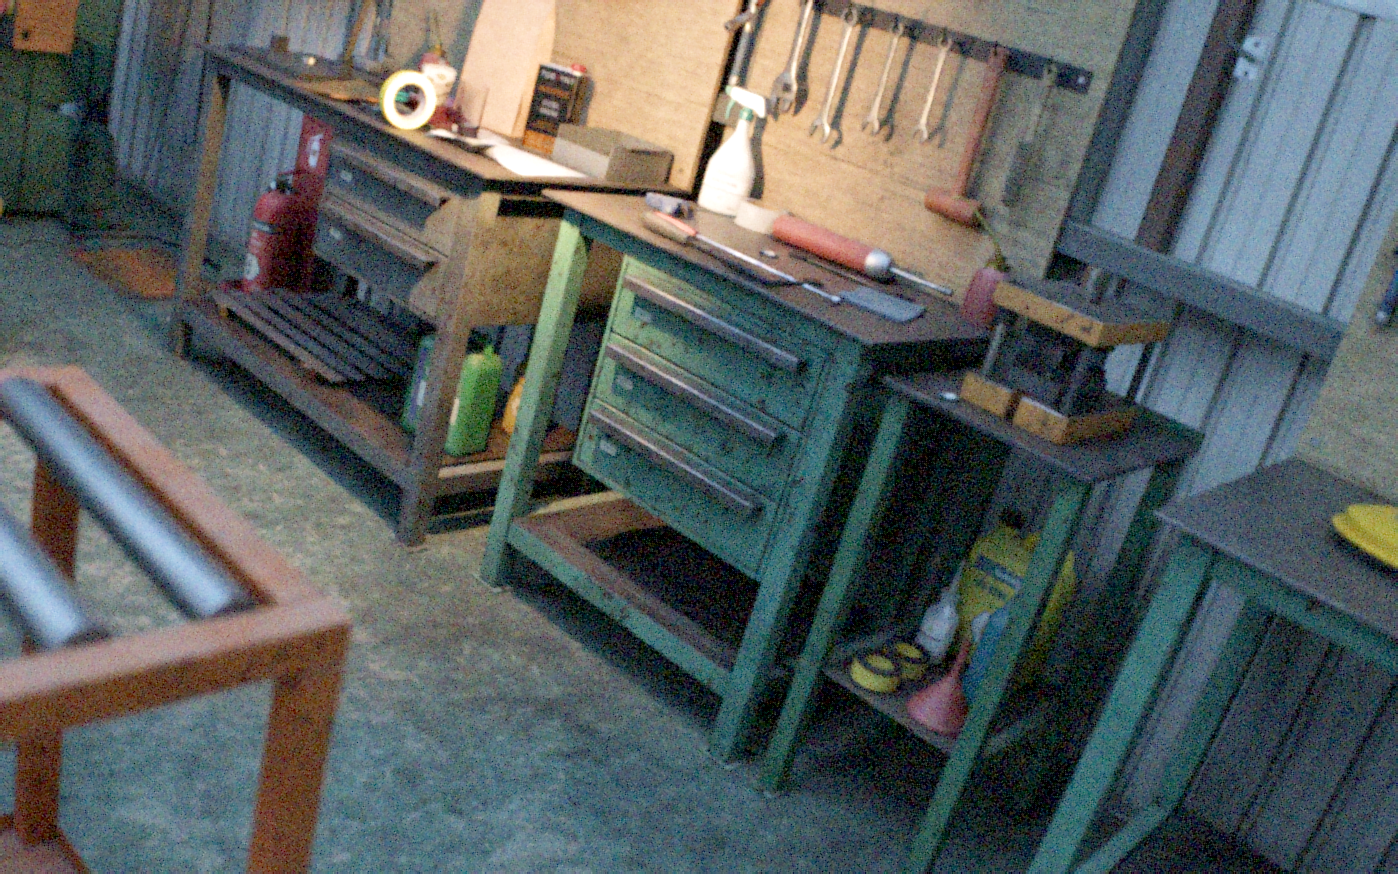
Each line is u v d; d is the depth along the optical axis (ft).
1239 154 7.246
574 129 9.278
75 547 4.257
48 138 13.449
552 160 9.182
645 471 7.831
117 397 10.120
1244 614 6.946
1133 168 7.650
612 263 9.660
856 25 8.214
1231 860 6.976
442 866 6.146
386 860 6.073
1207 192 7.358
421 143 8.463
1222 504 5.511
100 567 7.745
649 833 6.836
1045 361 6.554
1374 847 7.016
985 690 6.458
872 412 7.437
